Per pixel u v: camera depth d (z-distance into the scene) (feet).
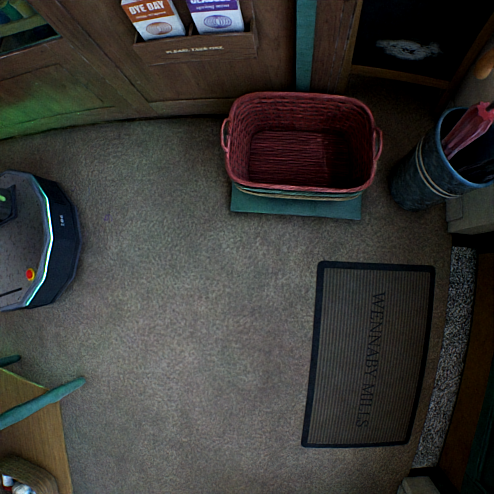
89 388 4.041
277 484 3.590
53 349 4.156
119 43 2.198
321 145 3.187
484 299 3.030
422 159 2.459
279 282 3.718
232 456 3.701
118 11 1.788
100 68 2.556
